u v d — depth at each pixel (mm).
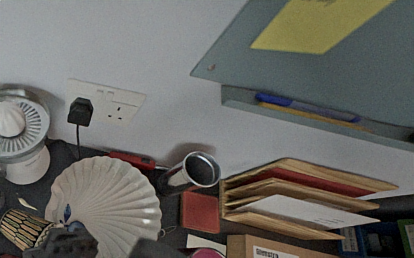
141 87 275
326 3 139
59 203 429
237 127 292
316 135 262
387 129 208
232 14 168
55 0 197
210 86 242
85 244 210
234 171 407
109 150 474
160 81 256
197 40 197
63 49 250
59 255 180
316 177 328
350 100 199
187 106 283
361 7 135
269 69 196
